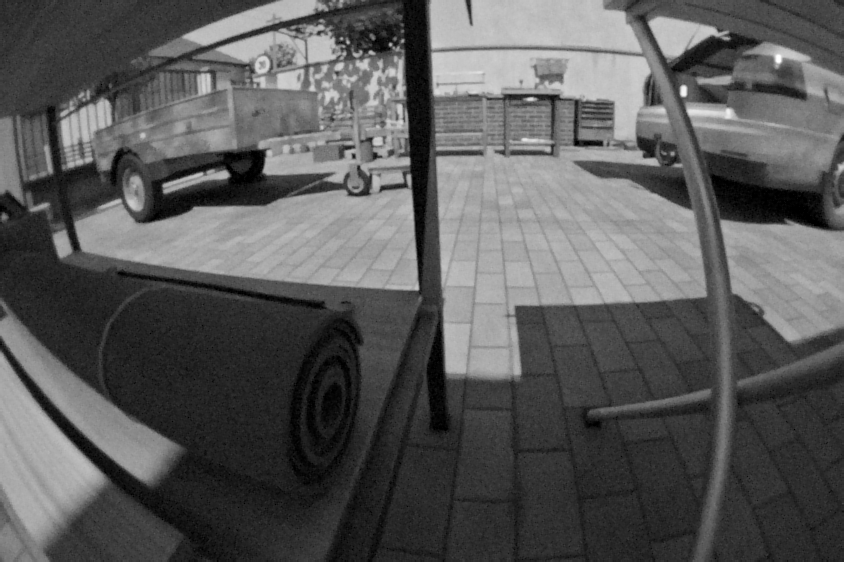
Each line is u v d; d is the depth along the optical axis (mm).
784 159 1139
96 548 52
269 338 174
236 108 1771
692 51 2223
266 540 132
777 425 363
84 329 170
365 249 1395
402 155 4595
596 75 5151
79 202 2137
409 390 303
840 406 305
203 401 144
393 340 359
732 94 1323
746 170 1293
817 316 604
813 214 1268
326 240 1511
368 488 197
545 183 2519
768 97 1122
